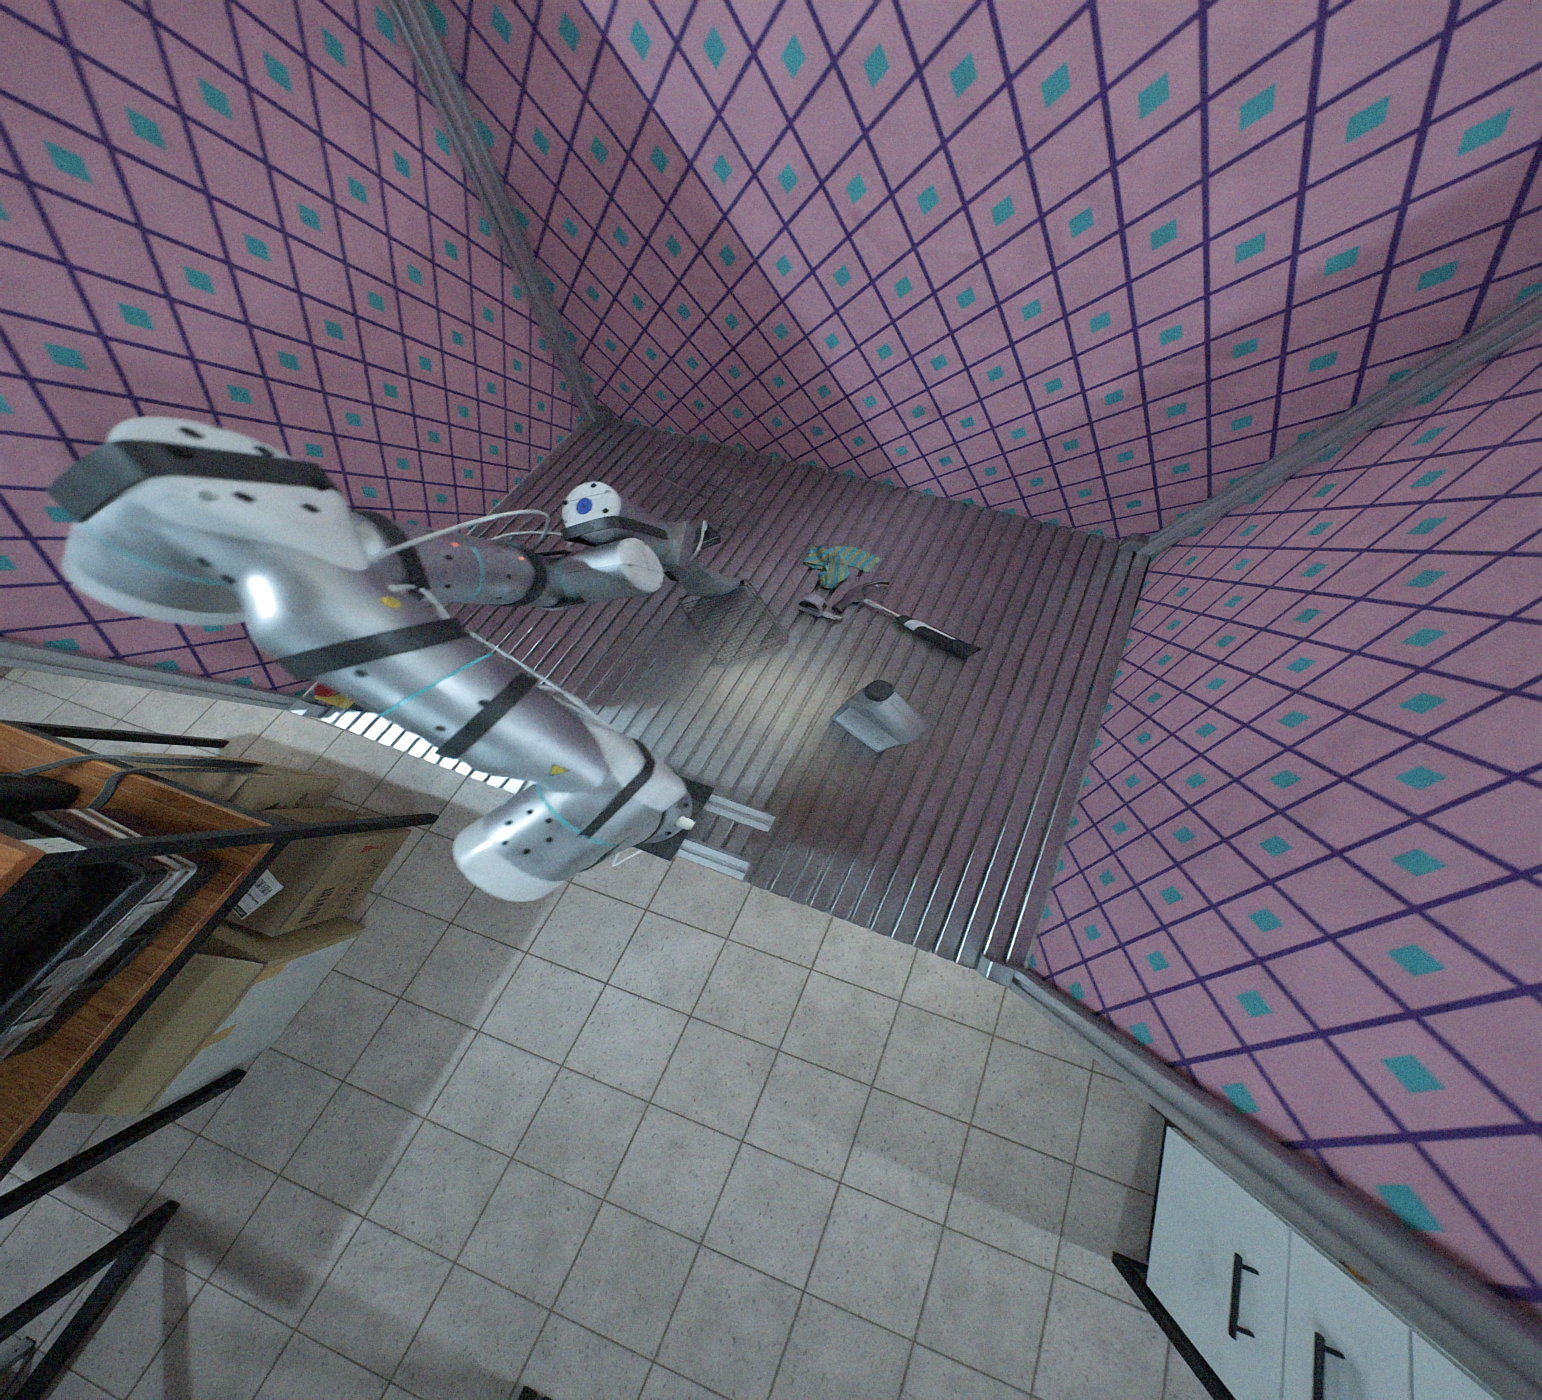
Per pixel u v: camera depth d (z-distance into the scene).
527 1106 1.251
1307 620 0.586
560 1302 1.106
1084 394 0.763
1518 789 0.349
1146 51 0.443
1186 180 0.510
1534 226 0.464
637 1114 1.240
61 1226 1.172
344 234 0.641
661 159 0.651
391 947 1.404
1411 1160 0.308
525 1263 1.133
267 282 0.600
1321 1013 0.385
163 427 0.239
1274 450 0.747
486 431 0.984
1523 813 0.341
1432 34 0.390
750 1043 1.297
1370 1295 0.769
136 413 0.560
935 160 0.561
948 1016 1.314
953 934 0.738
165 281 0.530
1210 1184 1.024
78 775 1.085
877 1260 1.125
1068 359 0.721
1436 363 0.567
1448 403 0.564
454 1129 1.234
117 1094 1.016
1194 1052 0.454
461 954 1.394
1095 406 0.775
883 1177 1.183
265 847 1.019
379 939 1.413
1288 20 0.405
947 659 0.927
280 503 0.268
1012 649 0.933
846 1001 1.332
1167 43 0.435
